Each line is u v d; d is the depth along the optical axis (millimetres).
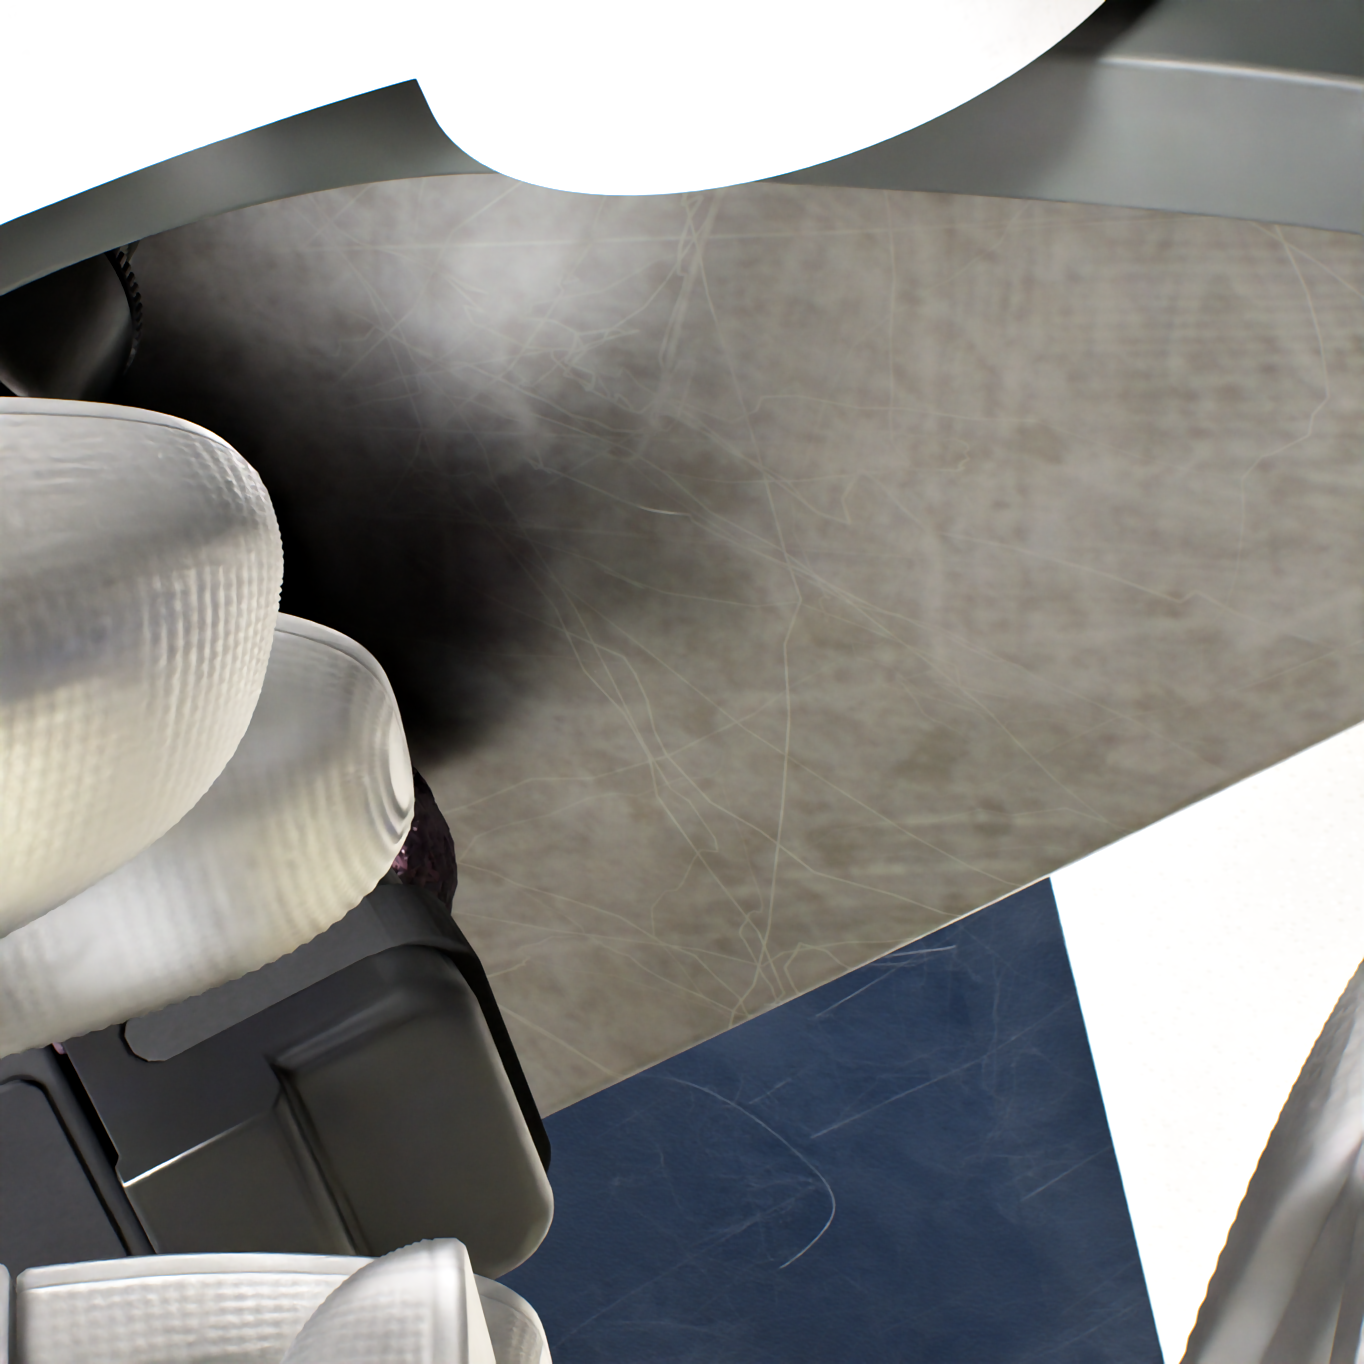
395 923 343
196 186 291
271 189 291
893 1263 1905
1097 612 347
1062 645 352
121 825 163
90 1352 233
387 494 366
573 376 347
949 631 355
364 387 356
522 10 238
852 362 335
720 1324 1993
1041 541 343
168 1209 332
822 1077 1815
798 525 351
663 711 376
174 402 366
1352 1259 88
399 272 344
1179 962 1693
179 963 198
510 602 371
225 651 163
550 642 374
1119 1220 1838
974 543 346
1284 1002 1690
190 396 365
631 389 346
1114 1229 1843
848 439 342
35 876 160
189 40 266
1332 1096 98
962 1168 1831
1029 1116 1792
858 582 354
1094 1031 1746
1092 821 367
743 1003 405
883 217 322
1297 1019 1695
